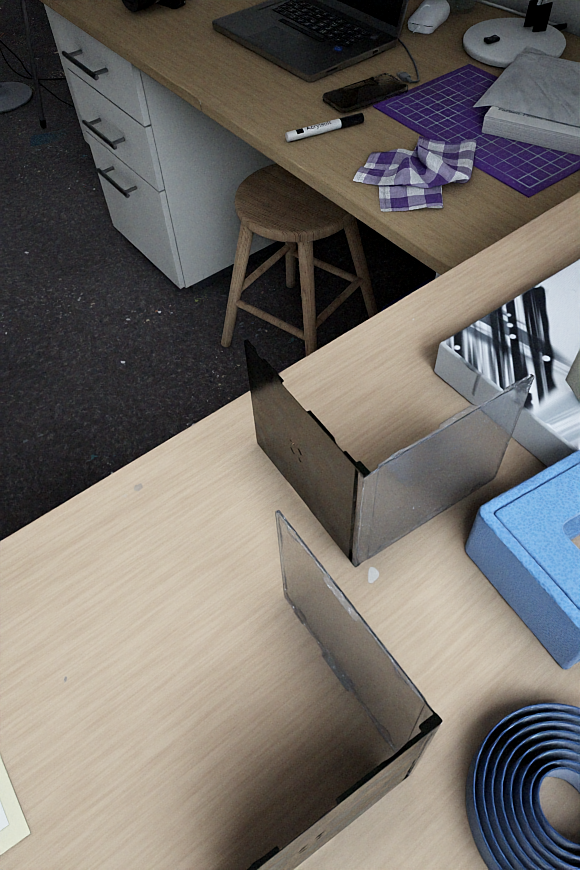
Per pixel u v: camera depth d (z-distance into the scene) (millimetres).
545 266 692
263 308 1963
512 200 997
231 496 538
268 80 1255
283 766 417
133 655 463
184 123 1609
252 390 508
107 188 1996
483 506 456
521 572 436
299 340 1877
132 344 1893
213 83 1256
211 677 451
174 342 1892
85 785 415
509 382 547
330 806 402
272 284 2026
